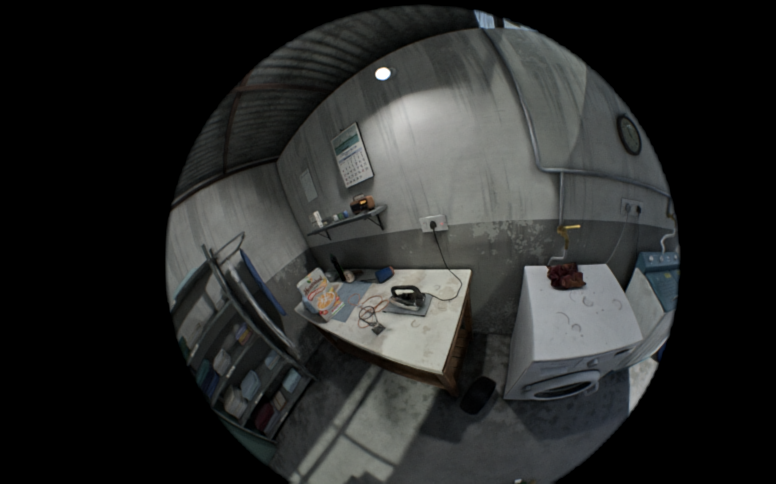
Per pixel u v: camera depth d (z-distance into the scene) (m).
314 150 0.906
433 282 1.008
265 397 0.711
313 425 0.741
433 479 0.346
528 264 0.859
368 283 1.202
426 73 0.428
